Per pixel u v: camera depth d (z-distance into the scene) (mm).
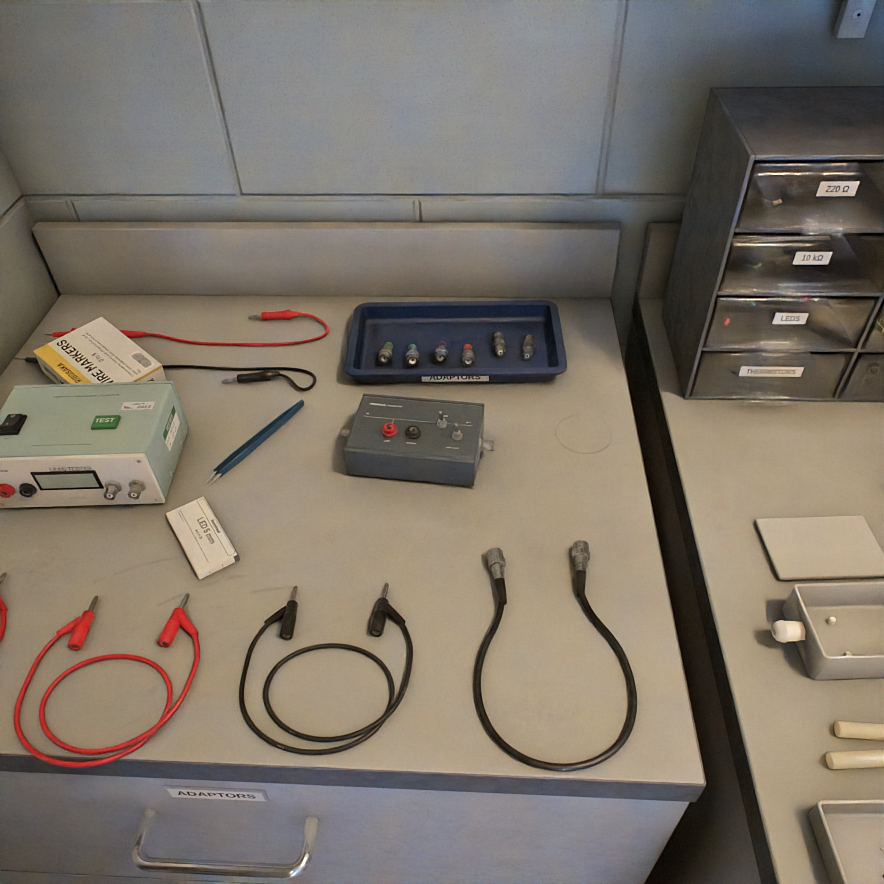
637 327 880
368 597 594
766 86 733
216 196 846
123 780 536
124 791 552
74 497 658
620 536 631
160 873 698
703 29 701
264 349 833
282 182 830
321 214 855
